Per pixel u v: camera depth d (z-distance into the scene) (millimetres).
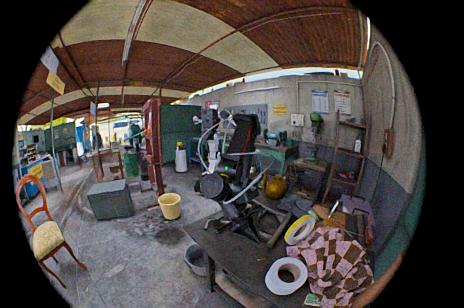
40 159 1038
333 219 416
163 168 3495
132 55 1439
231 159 390
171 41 1315
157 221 1436
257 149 2047
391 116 255
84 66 1002
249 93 2643
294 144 2144
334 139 1544
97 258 627
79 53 584
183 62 2101
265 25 905
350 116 1227
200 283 719
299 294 164
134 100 4714
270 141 1940
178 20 852
